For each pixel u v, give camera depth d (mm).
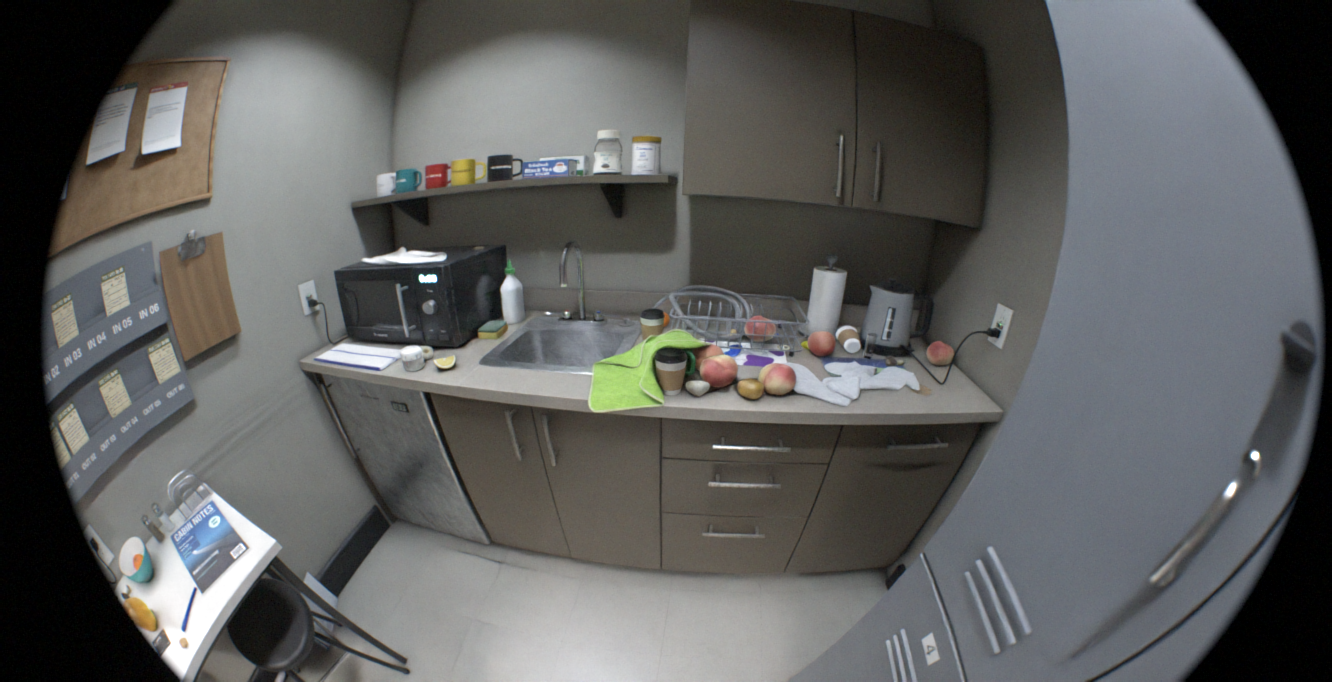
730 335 1188
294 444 868
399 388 969
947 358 1019
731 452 934
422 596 981
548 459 994
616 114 1139
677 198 1249
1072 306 224
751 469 953
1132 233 149
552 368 982
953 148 814
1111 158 151
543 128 1168
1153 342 136
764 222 1260
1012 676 139
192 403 478
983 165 835
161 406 352
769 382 864
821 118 830
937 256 1196
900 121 806
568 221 1304
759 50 765
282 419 831
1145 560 90
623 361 1028
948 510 948
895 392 906
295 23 445
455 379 902
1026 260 736
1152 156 109
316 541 853
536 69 1071
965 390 906
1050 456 230
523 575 1186
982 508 305
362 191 1116
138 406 269
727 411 838
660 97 1107
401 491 1190
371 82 940
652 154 1037
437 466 1089
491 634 900
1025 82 568
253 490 647
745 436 910
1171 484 96
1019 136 670
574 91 1107
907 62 727
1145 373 142
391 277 977
